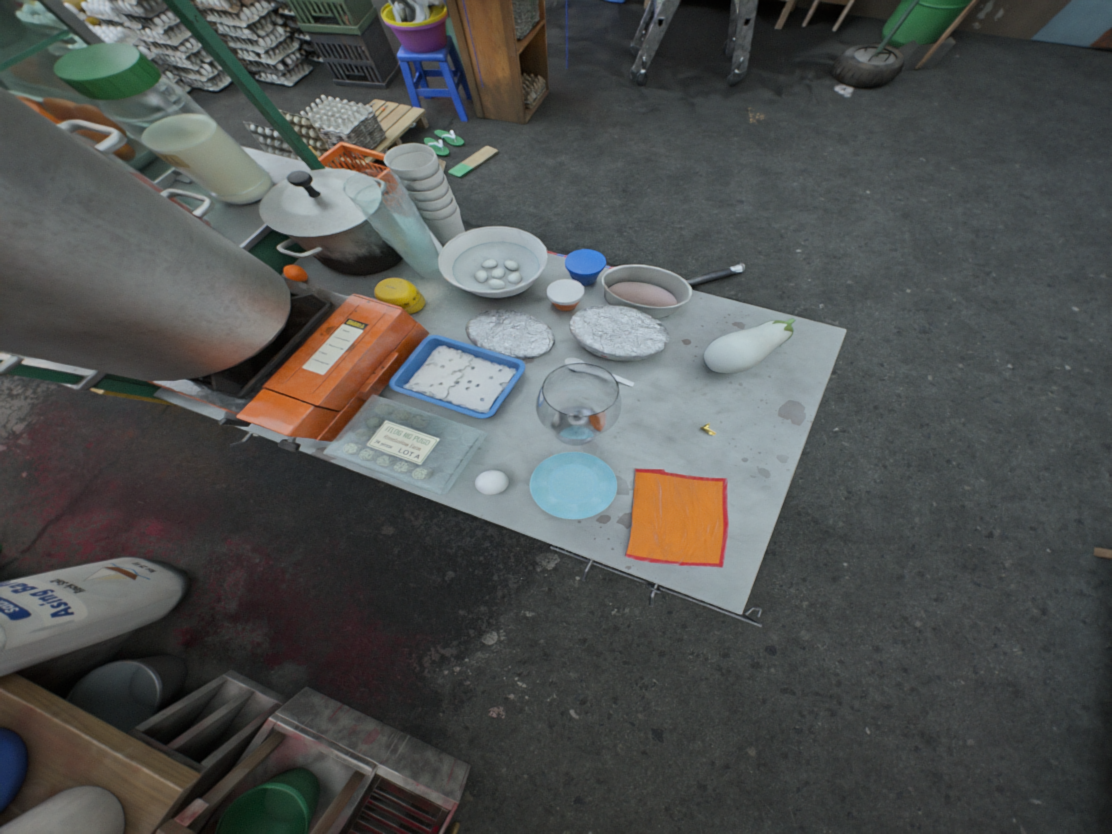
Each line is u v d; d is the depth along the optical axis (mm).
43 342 242
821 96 1868
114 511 1174
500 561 1097
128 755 720
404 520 1146
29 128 193
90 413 1302
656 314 470
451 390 445
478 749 936
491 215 1612
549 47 2077
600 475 405
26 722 737
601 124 1822
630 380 454
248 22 1707
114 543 1138
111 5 1651
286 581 1089
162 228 252
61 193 201
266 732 856
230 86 2002
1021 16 1938
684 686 975
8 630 732
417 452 383
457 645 1020
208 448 1245
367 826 808
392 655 1015
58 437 1271
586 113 1856
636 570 376
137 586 958
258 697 963
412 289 464
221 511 1167
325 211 421
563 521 395
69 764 711
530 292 506
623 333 431
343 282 519
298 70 1989
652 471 405
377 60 1854
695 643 1010
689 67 1981
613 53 2043
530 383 456
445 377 447
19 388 1345
